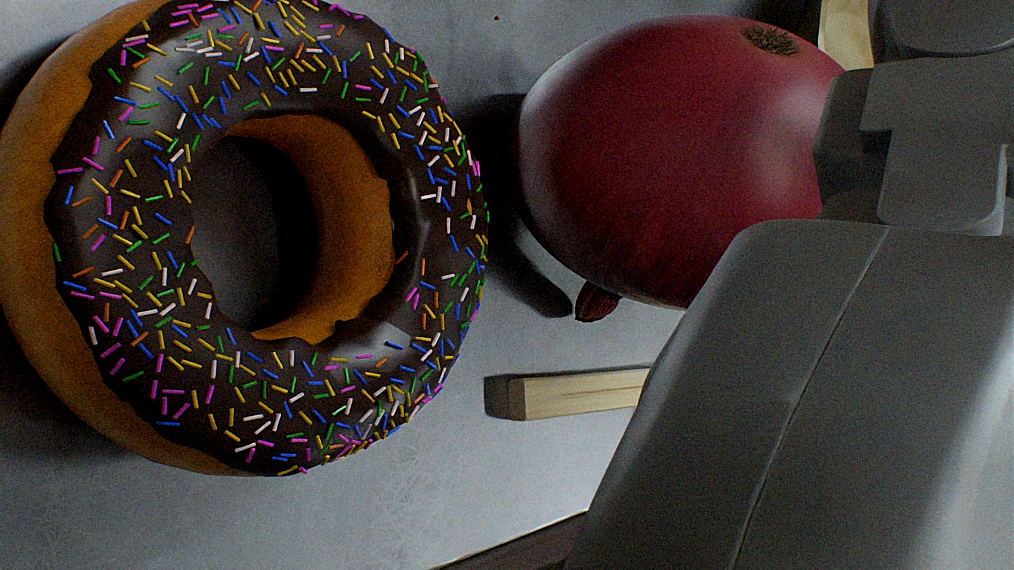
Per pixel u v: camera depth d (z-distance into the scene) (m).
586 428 0.447
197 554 0.349
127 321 0.300
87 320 0.298
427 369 0.351
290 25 0.329
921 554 0.143
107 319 0.298
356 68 0.341
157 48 0.308
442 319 0.354
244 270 0.362
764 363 0.161
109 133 0.300
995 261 0.166
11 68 0.321
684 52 0.386
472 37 0.419
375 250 0.354
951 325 0.160
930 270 0.167
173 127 0.308
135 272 0.301
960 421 0.150
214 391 0.310
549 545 0.435
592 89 0.387
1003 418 0.152
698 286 0.390
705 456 0.155
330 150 0.349
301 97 0.333
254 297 0.364
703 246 0.381
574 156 0.385
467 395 0.413
